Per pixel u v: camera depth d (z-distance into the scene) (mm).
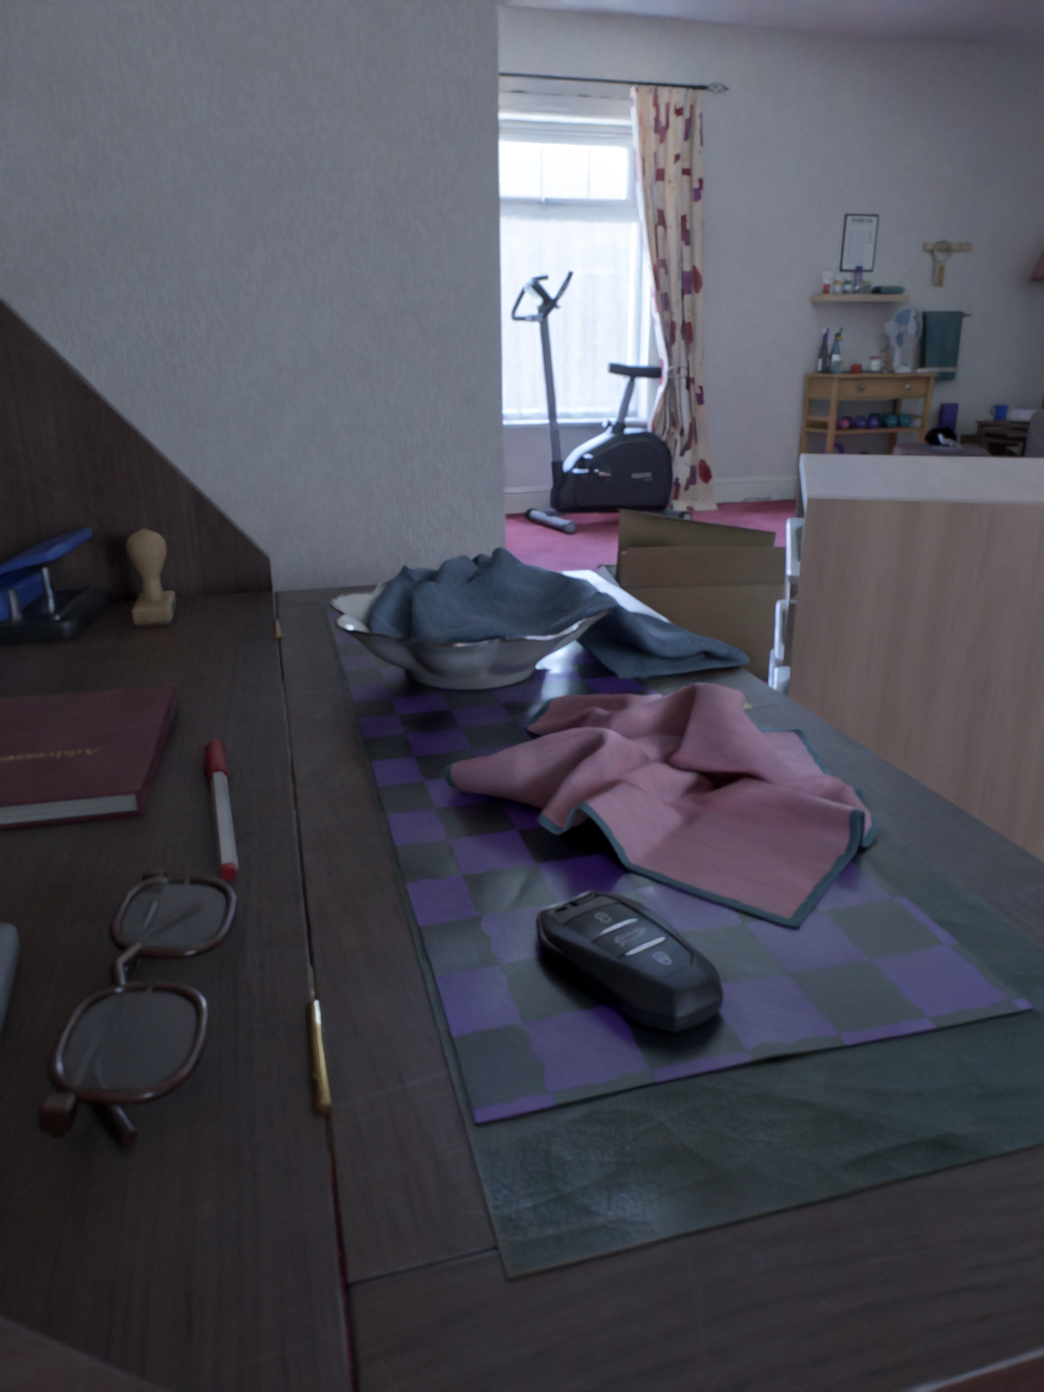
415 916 385
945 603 943
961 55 5665
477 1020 324
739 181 5566
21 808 460
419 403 1236
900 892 400
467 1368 215
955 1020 323
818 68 5475
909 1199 257
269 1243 245
